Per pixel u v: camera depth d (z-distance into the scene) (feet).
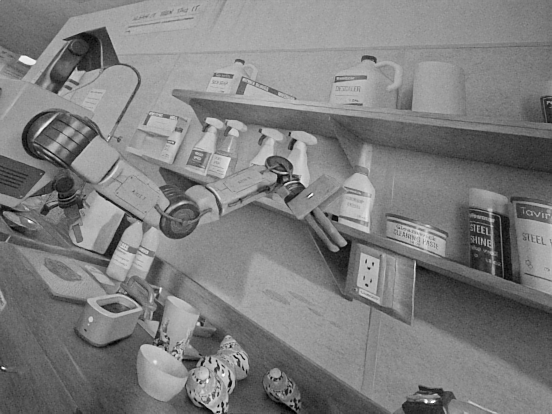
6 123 2.329
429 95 3.093
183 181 4.611
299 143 3.611
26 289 2.782
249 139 4.795
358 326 2.841
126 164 2.316
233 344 2.878
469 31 3.922
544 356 2.182
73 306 2.817
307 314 3.104
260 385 2.760
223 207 2.596
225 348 2.845
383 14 4.821
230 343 2.885
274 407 2.500
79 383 1.990
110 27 11.103
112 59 3.041
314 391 2.683
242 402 2.398
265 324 3.249
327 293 3.118
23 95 2.430
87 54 3.282
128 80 8.028
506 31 3.677
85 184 6.276
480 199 2.579
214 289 3.748
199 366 2.263
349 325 2.880
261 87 4.555
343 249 3.119
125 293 3.420
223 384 2.221
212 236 4.174
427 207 3.089
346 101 3.553
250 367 3.023
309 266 3.346
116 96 7.875
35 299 2.674
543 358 2.179
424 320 2.633
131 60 8.614
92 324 2.422
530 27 3.558
